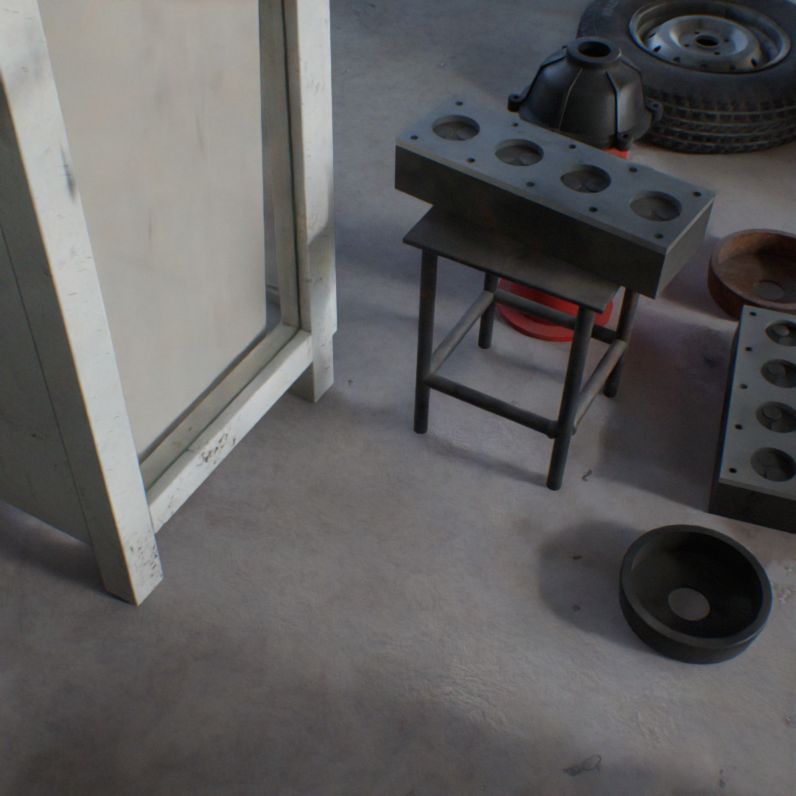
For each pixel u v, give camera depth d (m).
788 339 1.889
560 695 1.485
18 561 1.618
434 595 1.594
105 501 1.406
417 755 1.420
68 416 1.313
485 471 1.763
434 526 1.682
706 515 1.711
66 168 1.097
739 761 1.425
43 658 1.506
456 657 1.523
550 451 1.797
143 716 1.449
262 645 1.529
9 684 1.477
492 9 2.891
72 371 1.242
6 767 1.395
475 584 1.609
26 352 1.267
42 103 1.034
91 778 1.387
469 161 1.527
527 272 1.485
